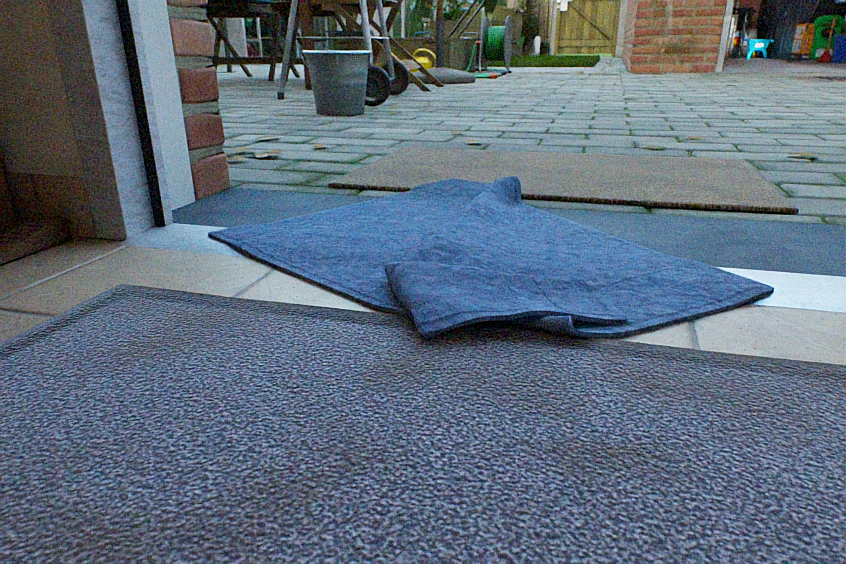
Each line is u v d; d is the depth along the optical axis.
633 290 0.584
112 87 0.709
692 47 4.842
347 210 0.875
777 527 0.299
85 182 0.739
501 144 1.485
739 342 0.495
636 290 0.584
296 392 0.414
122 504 0.315
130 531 0.297
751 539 0.292
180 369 0.444
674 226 0.807
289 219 0.830
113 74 0.709
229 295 0.590
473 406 0.397
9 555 0.285
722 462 0.344
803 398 0.406
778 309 0.556
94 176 0.733
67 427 0.378
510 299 0.539
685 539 0.291
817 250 0.711
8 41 0.699
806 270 0.649
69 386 0.423
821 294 0.574
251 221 0.837
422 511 0.308
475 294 0.532
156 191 0.778
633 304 0.556
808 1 7.220
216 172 0.991
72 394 0.414
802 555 0.283
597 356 0.460
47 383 0.427
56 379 0.432
